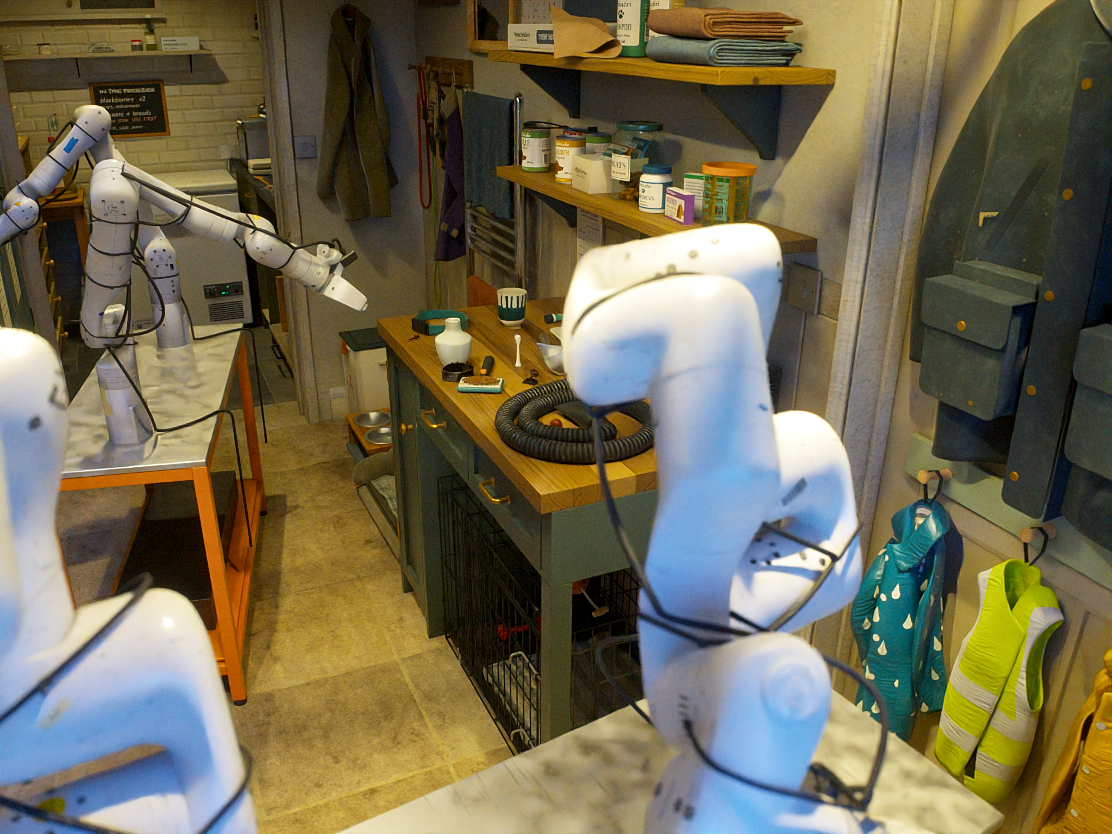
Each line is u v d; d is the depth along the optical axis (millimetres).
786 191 1763
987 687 1519
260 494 3189
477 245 3395
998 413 1321
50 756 529
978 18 1416
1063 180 1173
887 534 1803
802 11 1637
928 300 1380
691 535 632
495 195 2861
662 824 531
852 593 865
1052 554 1437
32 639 526
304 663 2561
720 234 740
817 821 532
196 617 594
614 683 1015
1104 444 1152
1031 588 1432
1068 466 1290
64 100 4943
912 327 1572
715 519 622
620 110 2288
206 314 5172
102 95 5004
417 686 2480
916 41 1459
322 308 3924
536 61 2108
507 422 1800
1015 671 1474
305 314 3881
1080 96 1126
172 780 571
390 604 2829
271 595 2862
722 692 539
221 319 5218
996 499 1524
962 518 1620
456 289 3709
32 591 530
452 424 2141
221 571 2228
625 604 2729
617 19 1942
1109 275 1174
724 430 600
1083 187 1149
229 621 2286
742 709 529
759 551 832
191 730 566
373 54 3540
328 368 4035
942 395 1402
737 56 1570
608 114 2346
